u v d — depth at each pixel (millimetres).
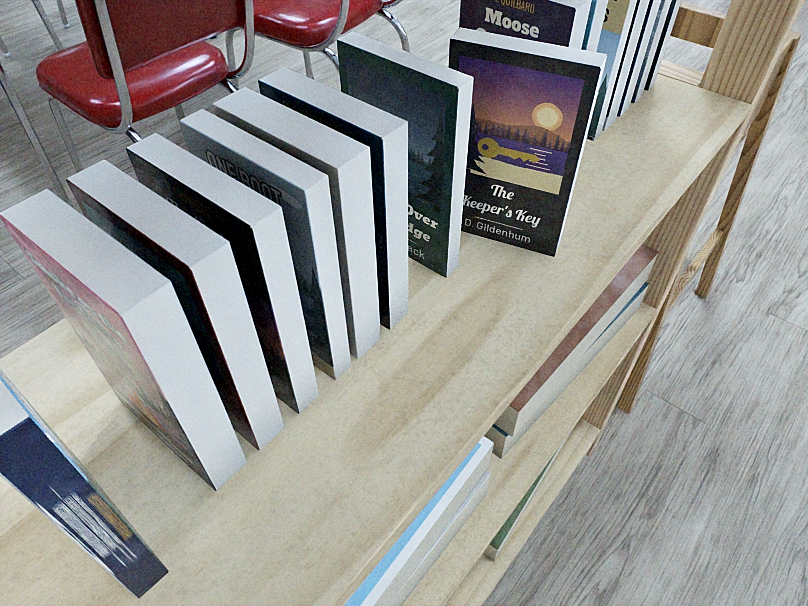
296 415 429
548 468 1168
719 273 1721
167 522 378
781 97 2353
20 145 2165
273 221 310
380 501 387
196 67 1546
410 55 416
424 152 443
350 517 380
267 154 339
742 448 1357
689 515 1256
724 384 1471
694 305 1641
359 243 384
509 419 732
